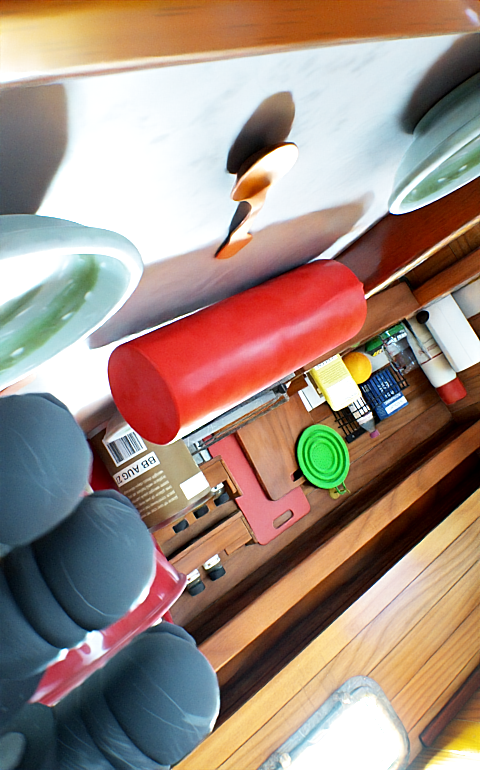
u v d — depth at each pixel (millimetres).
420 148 244
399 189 254
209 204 220
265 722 1539
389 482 2119
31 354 195
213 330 331
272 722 1547
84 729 71
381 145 266
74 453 59
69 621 68
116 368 330
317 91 183
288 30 70
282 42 72
